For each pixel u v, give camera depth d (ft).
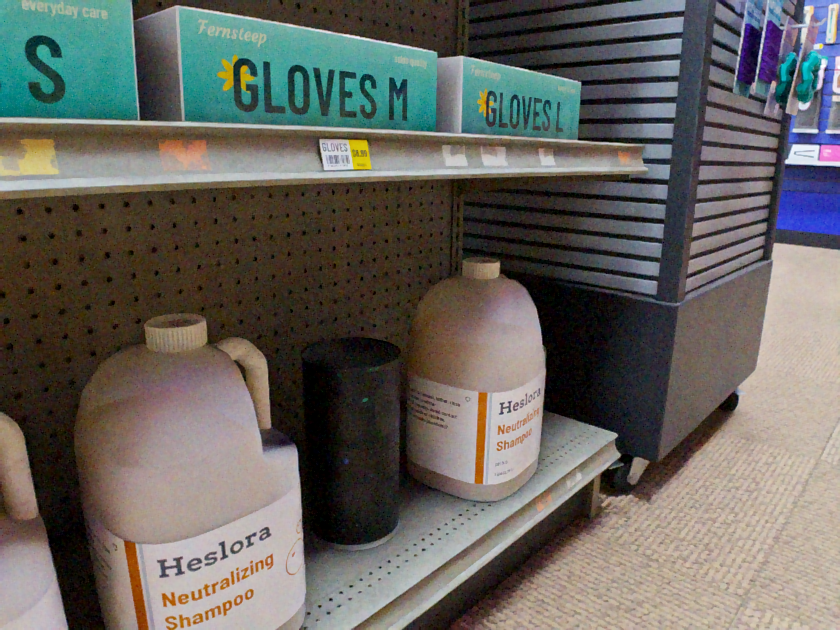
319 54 1.346
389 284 3.084
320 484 2.010
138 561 1.337
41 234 1.868
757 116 3.531
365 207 2.867
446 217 3.317
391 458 2.042
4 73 0.910
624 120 2.912
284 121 1.313
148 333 1.437
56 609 1.197
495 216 3.503
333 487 1.988
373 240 2.945
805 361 5.482
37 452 1.973
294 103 1.323
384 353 2.161
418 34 2.910
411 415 2.441
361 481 1.982
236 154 1.205
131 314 2.134
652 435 3.032
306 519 2.216
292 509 1.572
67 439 2.040
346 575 1.922
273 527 1.515
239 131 1.192
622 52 2.836
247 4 2.234
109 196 2.003
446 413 2.312
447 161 1.665
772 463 3.623
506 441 2.292
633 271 3.003
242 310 2.474
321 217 2.686
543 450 2.768
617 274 3.084
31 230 1.844
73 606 1.738
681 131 2.686
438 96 1.757
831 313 7.238
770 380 5.000
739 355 3.922
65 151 0.972
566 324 3.256
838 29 11.715
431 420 2.363
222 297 2.394
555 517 2.847
